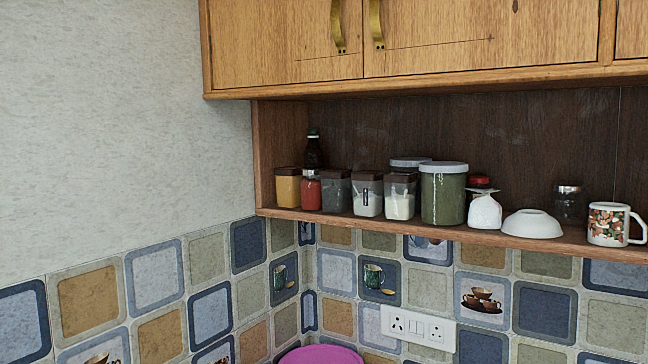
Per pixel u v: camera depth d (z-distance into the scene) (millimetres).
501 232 942
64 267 840
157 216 1007
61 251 833
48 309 816
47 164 805
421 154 1246
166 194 1024
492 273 1180
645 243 839
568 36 673
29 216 784
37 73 783
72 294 850
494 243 921
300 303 1487
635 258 791
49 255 816
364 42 856
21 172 770
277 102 1300
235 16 1021
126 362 953
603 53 646
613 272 1030
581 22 662
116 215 923
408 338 1328
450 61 773
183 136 1056
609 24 637
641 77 723
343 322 1461
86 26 850
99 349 901
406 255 1308
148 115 974
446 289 1255
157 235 1009
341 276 1444
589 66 659
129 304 952
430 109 1216
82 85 850
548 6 682
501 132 1124
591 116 1015
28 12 766
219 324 1180
